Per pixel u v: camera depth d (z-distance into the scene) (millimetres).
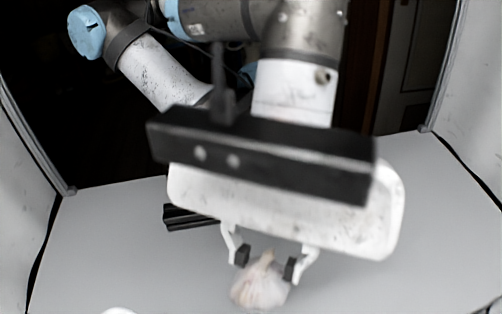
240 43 2217
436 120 655
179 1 223
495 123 467
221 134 139
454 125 601
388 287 395
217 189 230
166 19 382
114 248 485
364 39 1192
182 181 241
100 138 2179
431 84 1530
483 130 502
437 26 1277
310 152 126
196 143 144
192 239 495
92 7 299
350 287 404
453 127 606
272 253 231
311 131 141
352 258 441
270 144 131
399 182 178
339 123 1514
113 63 327
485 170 519
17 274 400
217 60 125
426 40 1325
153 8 365
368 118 1626
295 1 175
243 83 373
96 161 1953
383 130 1704
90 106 2648
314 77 185
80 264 458
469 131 548
